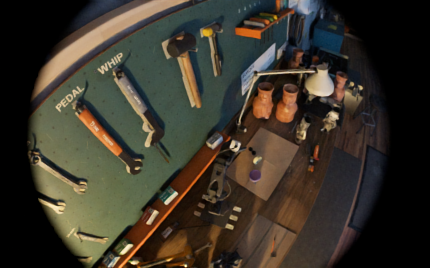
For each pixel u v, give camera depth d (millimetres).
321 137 1028
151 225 738
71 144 371
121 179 577
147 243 808
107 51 354
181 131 759
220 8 586
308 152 962
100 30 163
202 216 848
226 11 621
